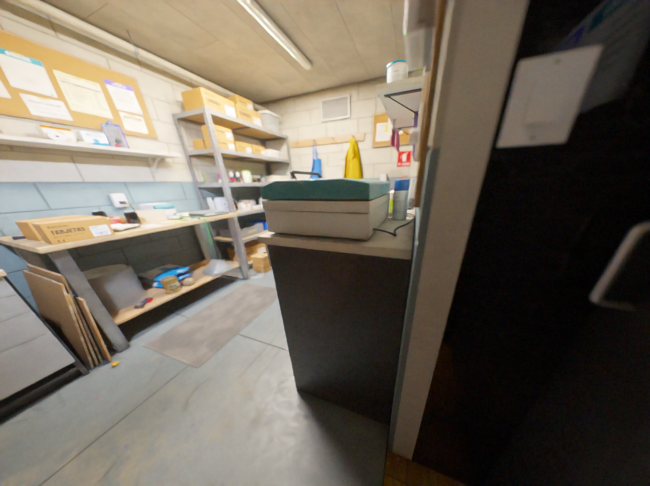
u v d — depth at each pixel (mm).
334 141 2365
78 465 681
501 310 363
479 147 283
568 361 348
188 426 784
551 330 346
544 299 330
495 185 294
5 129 1034
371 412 773
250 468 663
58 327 1096
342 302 597
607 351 286
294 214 563
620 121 229
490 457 527
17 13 1028
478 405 472
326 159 2505
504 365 405
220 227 2262
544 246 302
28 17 1057
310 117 2377
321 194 508
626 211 256
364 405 771
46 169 1161
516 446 457
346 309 603
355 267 530
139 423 798
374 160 2307
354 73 1897
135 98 1469
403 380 530
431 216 343
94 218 969
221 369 1024
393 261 483
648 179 238
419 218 356
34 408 863
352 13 1225
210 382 958
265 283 1908
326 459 680
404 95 769
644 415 236
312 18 1255
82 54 1233
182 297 1703
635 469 238
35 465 684
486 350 406
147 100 1545
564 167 260
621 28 205
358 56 1644
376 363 651
